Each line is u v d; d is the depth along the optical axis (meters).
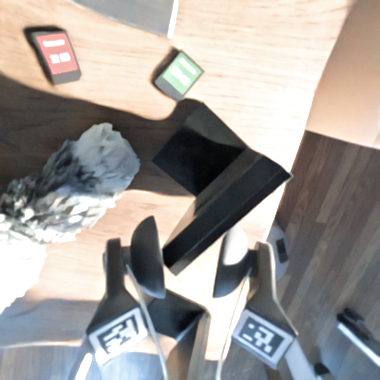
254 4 0.171
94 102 0.196
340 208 1.055
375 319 1.306
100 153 0.169
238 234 0.108
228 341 0.308
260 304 0.089
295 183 1.010
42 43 0.179
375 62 0.241
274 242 0.937
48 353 1.437
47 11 0.175
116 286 0.091
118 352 0.091
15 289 0.194
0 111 0.200
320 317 1.316
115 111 0.199
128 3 0.166
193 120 0.197
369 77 0.242
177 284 0.271
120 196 0.207
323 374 1.396
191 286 0.272
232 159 0.209
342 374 1.471
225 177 0.136
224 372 1.509
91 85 0.191
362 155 0.961
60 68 0.185
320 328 1.349
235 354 1.443
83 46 0.181
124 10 0.167
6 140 0.209
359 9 0.290
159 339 0.307
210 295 0.277
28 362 1.453
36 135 0.207
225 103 0.196
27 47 0.182
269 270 0.101
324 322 1.330
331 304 1.278
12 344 0.308
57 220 0.186
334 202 1.044
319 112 0.314
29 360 1.448
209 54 0.182
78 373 0.079
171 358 0.261
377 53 0.243
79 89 0.192
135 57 0.183
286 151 0.211
